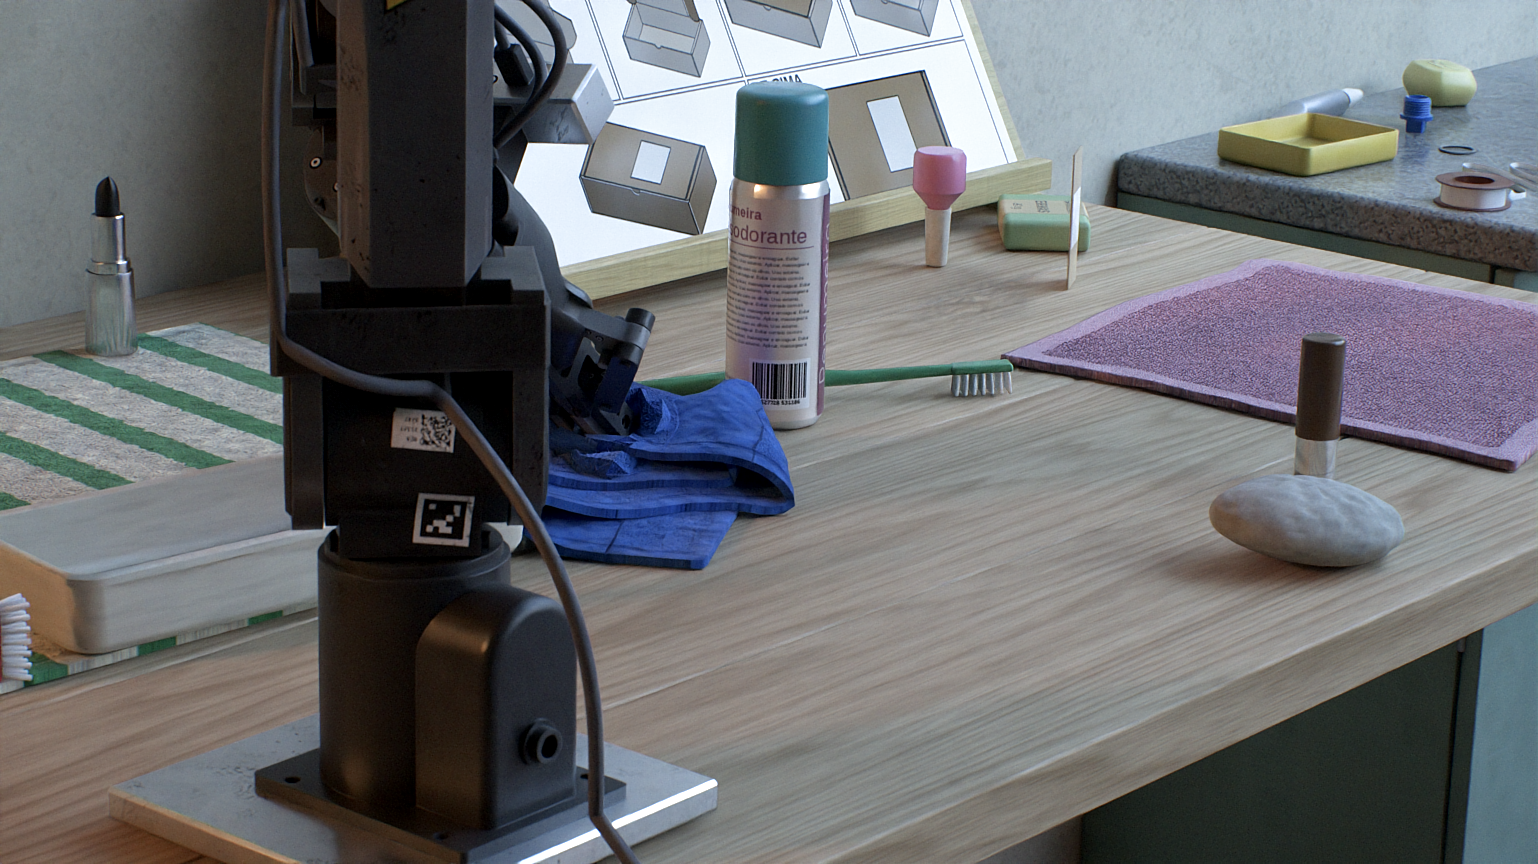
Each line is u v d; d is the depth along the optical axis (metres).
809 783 1.228
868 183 2.023
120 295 1.722
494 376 1.127
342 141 1.090
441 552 1.134
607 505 1.486
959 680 1.331
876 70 2.055
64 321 1.811
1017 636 1.380
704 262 1.892
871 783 1.229
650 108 1.915
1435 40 2.853
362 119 1.082
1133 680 1.336
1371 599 1.434
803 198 1.617
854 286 1.924
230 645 1.351
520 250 1.144
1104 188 2.540
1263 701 1.359
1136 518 1.532
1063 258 1.999
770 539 1.491
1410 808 2.485
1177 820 2.628
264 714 1.279
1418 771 2.474
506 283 1.119
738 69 1.973
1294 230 2.453
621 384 1.466
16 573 1.332
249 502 1.447
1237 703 1.345
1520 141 2.610
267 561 1.354
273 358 1.097
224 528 1.441
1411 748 2.474
